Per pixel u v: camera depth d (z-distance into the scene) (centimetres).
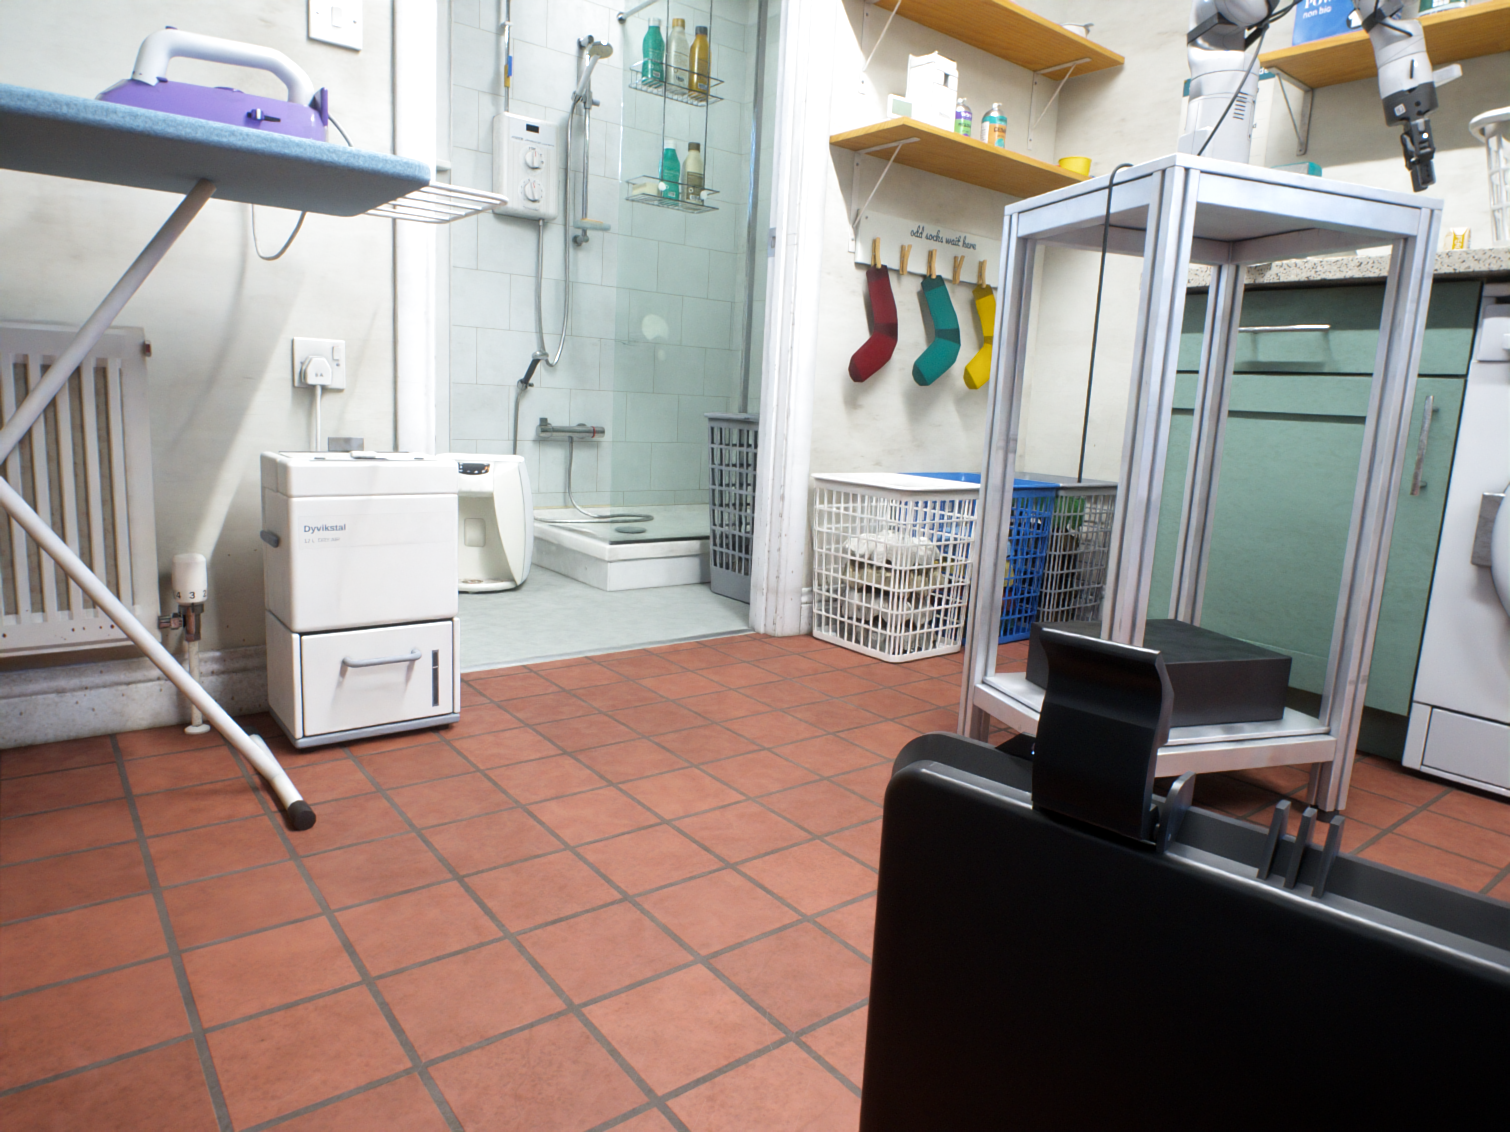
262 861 117.3
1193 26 138.6
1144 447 122.2
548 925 106.9
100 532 145.1
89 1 139.1
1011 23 236.4
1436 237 130.9
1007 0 226.8
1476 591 156.9
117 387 143.4
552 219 342.0
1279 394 180.3
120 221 146.1
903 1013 44.7
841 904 114.8
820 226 228.9
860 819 138.7
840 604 242.4
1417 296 132.6
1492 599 155.2
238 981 93.7
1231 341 165.3
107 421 143.8
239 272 157.3
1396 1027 30.8
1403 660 166.6
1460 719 159.9
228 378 159.0
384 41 164.9
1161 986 36.1
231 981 93.6
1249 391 184.7
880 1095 46.2
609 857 123.4
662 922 108.8
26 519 113.9
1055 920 38.9
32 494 139.7
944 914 42.6
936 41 244.5
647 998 94.8
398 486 152.8
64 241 142.3
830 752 164.8
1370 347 167.5
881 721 182.4
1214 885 34.4
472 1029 88.7
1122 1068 37.5
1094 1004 38.1
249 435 162.4
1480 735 157.8
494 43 326.0
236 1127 75.2
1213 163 117.9
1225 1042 34.7
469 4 318.7
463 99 322.8
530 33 333.0
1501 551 150.2
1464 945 30.1
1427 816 149.5
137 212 147.3
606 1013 92.2
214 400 158.2
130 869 113.5
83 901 106.0
